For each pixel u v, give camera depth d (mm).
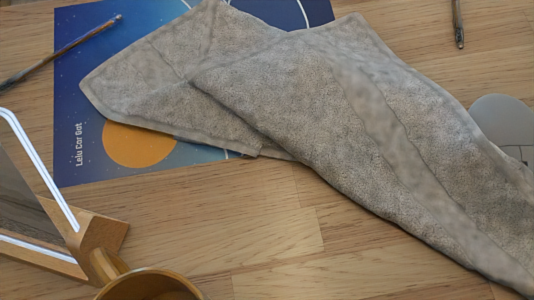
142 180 433
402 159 421
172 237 412
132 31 500
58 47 494
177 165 438
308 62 440
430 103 423
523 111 415
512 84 465
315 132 418
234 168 436
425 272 395
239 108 420
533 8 501
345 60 451
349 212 417
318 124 422
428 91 431
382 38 490
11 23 509
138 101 443
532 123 410
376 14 503
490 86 464
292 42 460
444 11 502
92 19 508
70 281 398
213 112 436
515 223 391
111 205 424
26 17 512
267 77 429
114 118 446
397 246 404
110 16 509
